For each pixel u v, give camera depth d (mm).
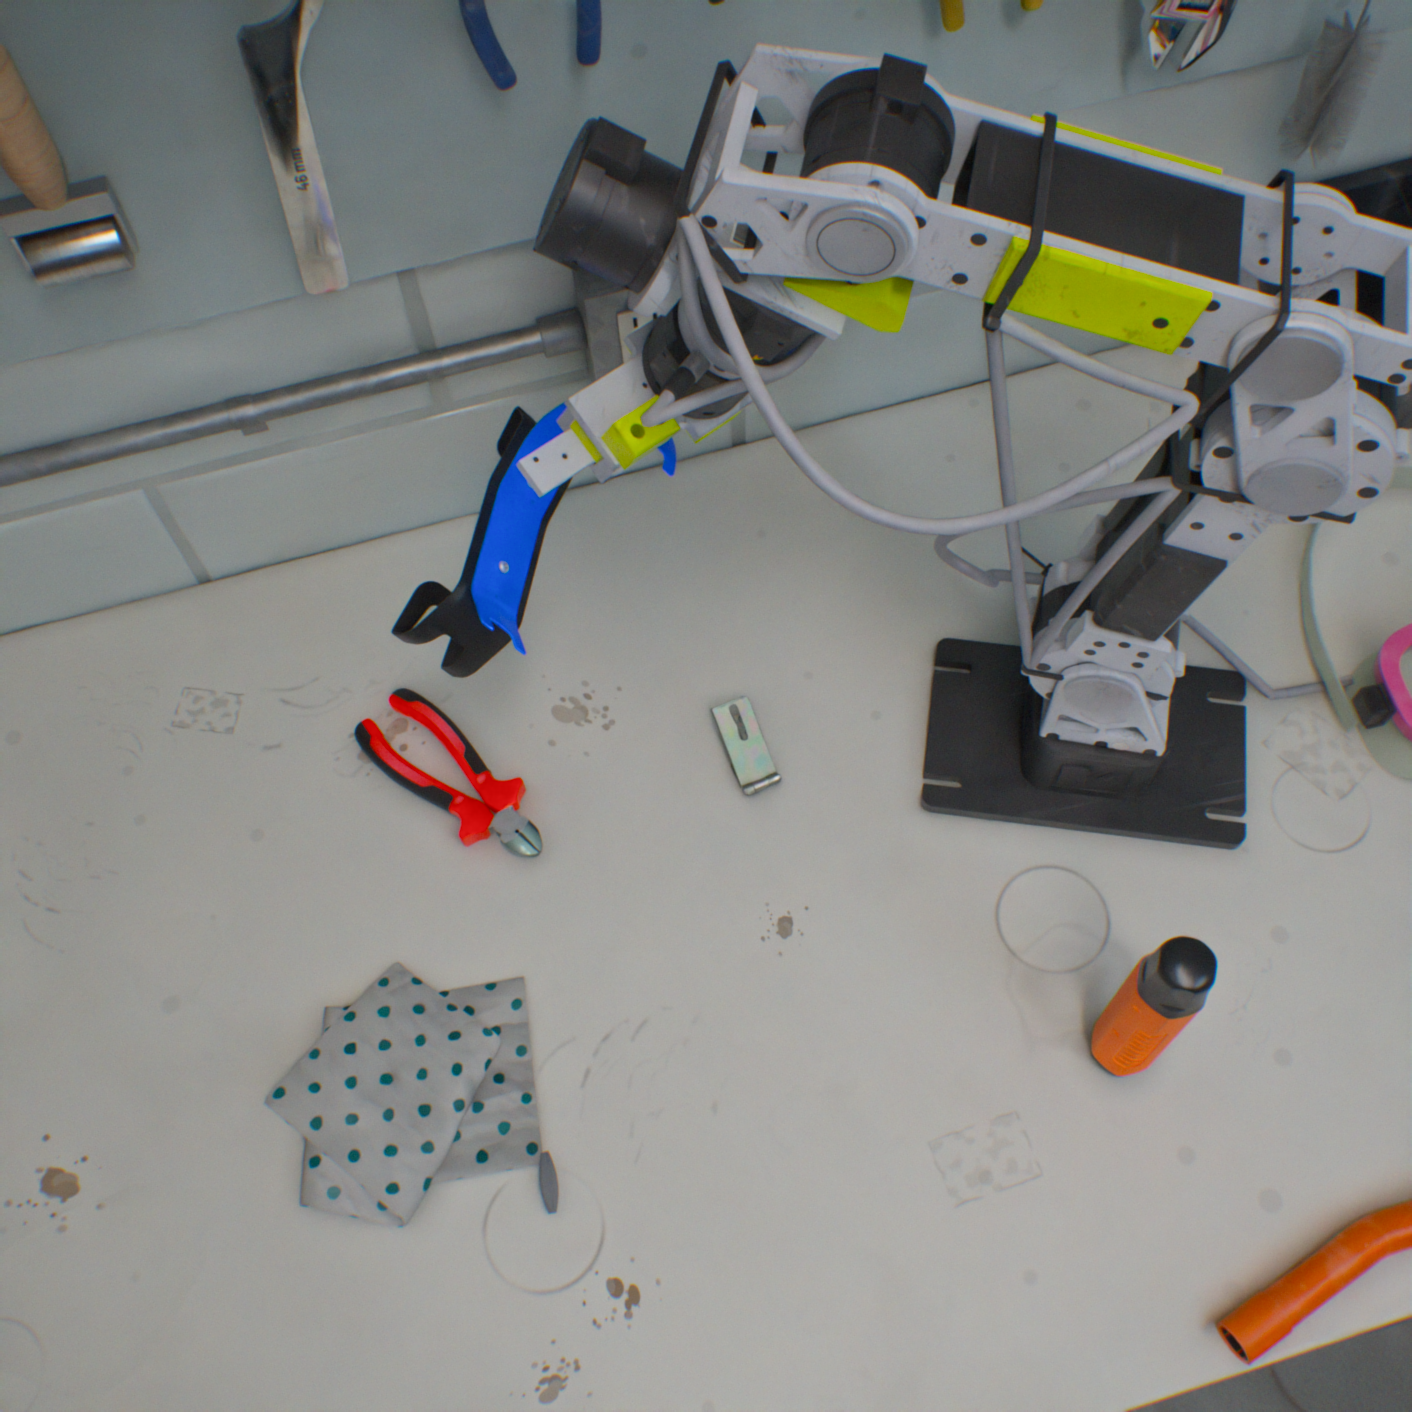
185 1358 902
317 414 1019
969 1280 909
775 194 612
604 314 954
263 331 941
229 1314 912
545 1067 971
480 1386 891
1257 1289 903
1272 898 1007
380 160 834
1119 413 1180
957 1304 904
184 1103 967
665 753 1065
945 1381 886
